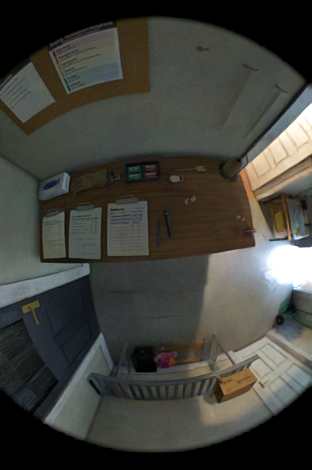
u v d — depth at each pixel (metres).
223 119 0.351
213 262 1.468
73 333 0.840
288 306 1.273
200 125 0.446
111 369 1.173
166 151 0.669
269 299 1.391
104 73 0.148
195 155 0.703
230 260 1.468
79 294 1.163
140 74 0.180
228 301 1.414
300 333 0.636
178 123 0.446
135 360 1.195
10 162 0.340
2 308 0.248
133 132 0.495
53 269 0.827
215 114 0.358
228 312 1.396
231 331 1.359
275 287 1.409
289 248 1.468
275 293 1.397
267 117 0.253
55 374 0.337
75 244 0.631
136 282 1.451
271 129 0.303
